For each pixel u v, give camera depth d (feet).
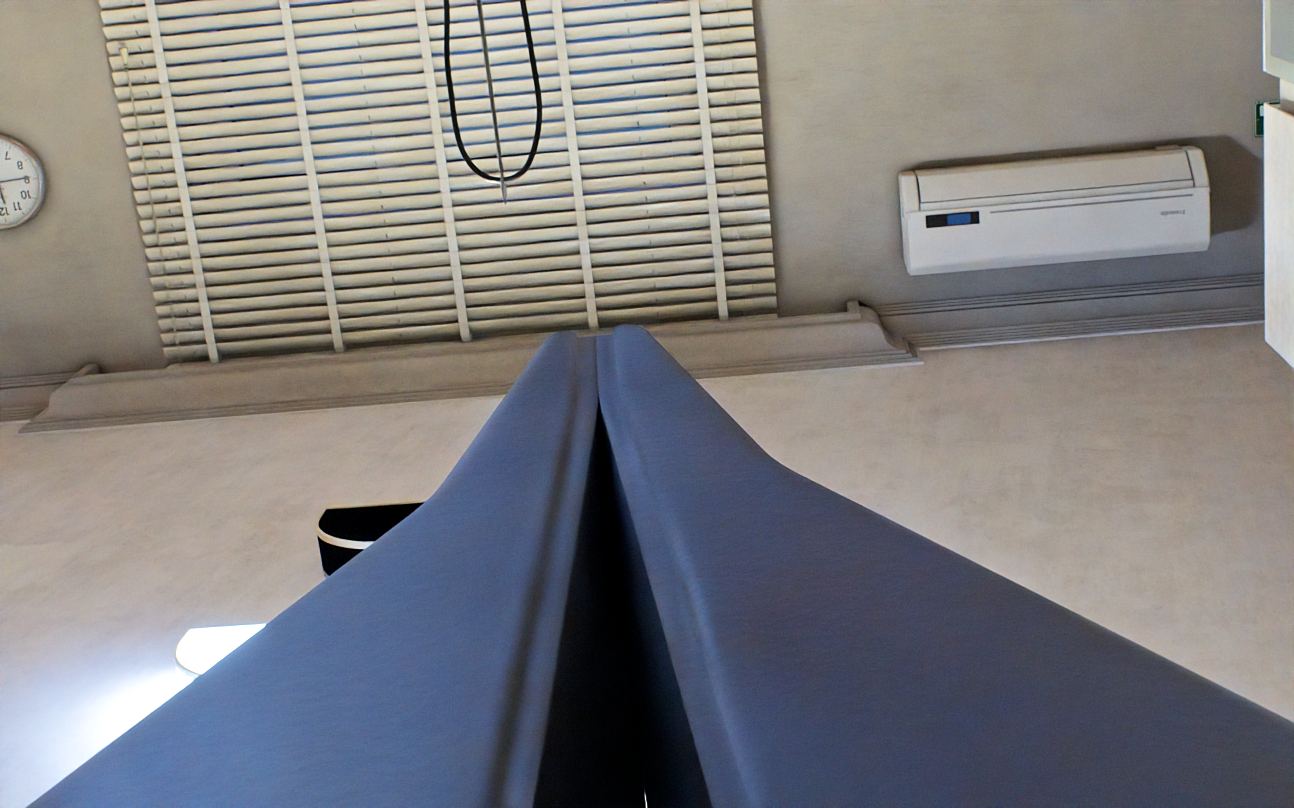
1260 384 15.038
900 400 15.623
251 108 16.828
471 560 0.230
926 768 0.167
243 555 13.554
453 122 7.231
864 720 0.177
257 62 16.701
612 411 0.292
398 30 16.533
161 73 16.764
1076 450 13.927
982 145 16.796
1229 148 16.669
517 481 0.258
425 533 0.241
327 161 16.936
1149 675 0.180
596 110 16.657
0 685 11.674
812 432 15.016
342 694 0.195
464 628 0.209
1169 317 16.934
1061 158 16.709
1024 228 16.334
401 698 0.192
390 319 17.367
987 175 16.464
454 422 16.348
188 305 17.439
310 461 15.653
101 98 17.162
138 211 17.205
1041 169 16.429
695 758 0.183
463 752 0.179
